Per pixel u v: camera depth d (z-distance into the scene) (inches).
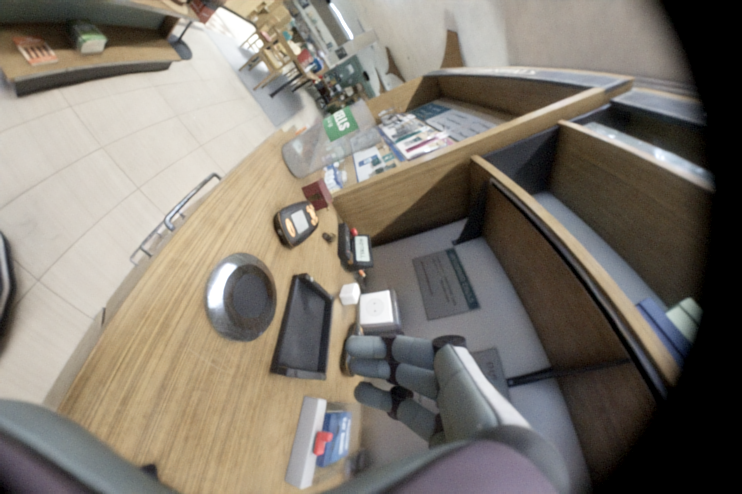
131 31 24.97
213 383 4.15
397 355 2.58
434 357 1.98
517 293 9.73
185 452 2.24
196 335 4.55
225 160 54.69
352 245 19.83
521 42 24.97
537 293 7.09
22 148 10.41
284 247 10.53
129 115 29.12
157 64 35.03
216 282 5.72
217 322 5.13
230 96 67.37
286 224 9.90
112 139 25.22
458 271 15.32
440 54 71.98
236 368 5.08
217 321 5.14
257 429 4.23
